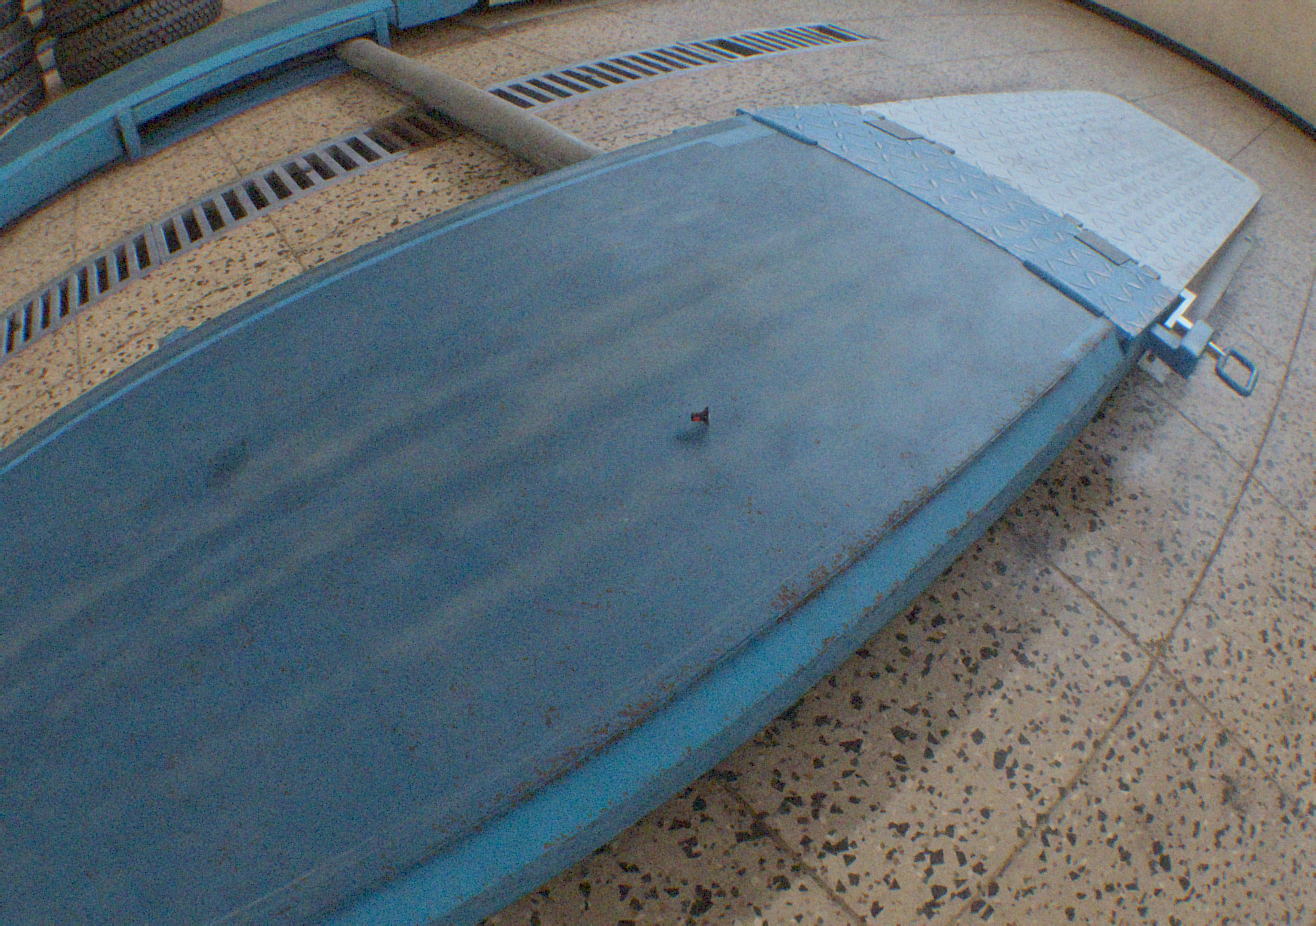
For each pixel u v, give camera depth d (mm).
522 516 375
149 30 1639
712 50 1258
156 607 330
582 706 309
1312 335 753
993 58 1394
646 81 1114
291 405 427
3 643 303
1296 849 323
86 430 415
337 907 244
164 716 291
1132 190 793
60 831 240
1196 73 1883
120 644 314
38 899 211
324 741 292
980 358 459
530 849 282
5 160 891
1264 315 768
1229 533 524
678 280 505
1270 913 295
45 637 310
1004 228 592
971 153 764
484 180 874
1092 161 844
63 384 646
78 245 860
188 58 1087
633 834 392
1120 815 376
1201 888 327
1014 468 422
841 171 626
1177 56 2040
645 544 365
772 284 504
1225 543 517
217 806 265
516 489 386
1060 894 347
